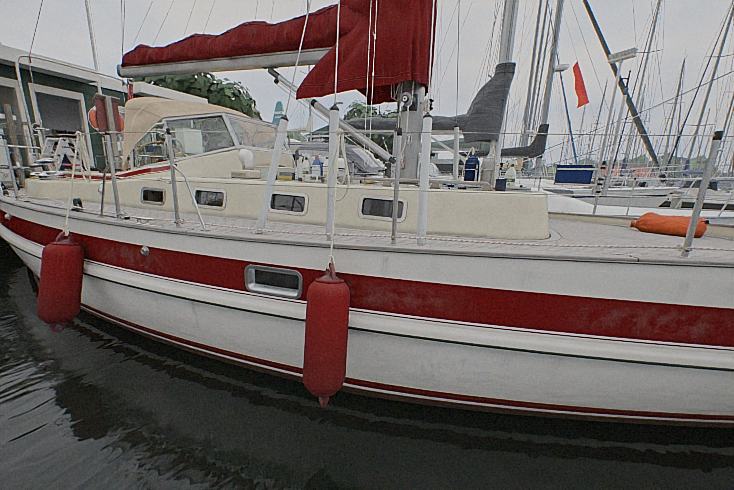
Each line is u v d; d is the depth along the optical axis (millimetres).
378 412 1969
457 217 2272
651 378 1633
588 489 1534
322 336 1545
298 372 2130
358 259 1690
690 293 1443
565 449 1756
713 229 2750
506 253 1519
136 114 3384
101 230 2314
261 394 2088
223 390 2113
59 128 10989
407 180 2395
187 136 8031
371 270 1687
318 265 1760
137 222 2178
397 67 2677
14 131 5328
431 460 1651
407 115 2786
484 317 1623
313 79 3095
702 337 1500
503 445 1763
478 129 6813
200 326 2210
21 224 3058
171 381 2184
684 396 1695
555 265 1496
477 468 1617
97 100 6350
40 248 2899
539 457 1698
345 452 1678
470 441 1780
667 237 2590
